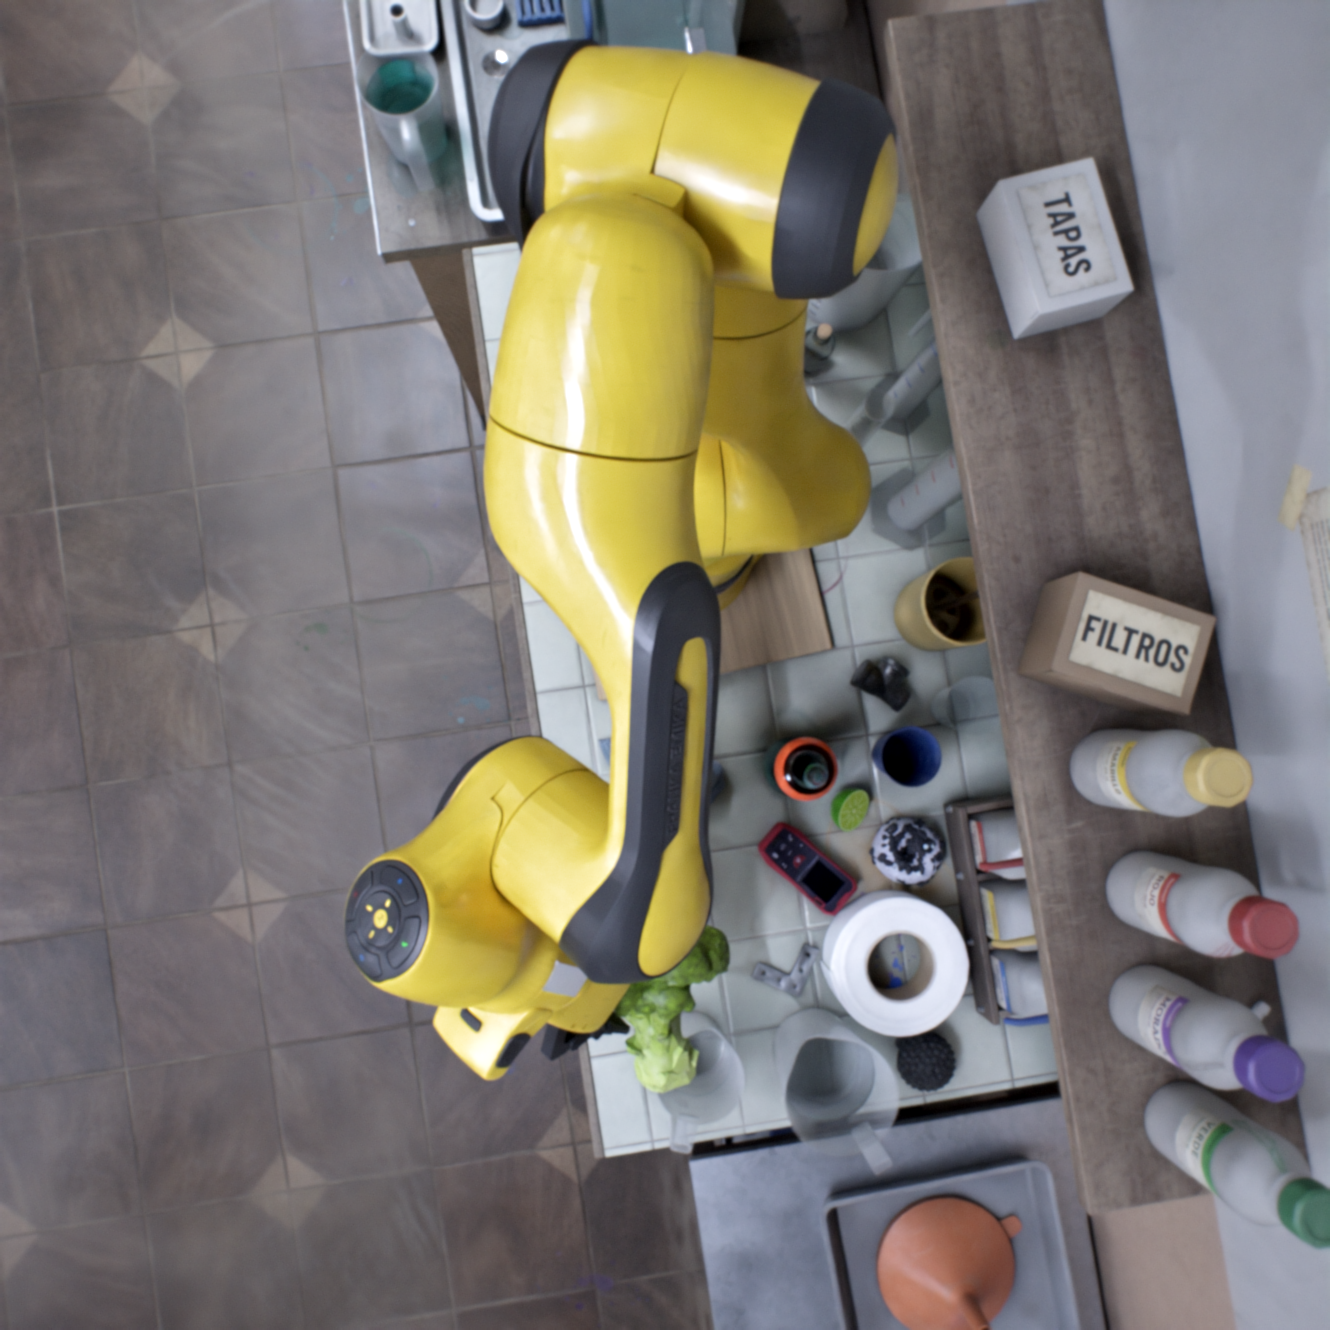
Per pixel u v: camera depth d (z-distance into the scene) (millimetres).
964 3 1018
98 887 1970
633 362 447
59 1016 1956
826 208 463
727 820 1163
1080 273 713
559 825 572
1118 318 763
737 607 1159
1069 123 769
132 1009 1962
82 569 2000
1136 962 740
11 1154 1940
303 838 1990
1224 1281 887
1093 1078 734
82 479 2008
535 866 569
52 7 2053
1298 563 656
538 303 447
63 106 2044
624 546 480
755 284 515
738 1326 1126
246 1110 1960
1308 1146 738
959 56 769
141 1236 1941
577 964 563
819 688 1174
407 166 1248
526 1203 1970
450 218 1247
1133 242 767
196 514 2014
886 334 1198
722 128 463
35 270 2026
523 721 2019
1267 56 615
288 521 2019
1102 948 739
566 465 466
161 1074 1958
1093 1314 1140
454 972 569
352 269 2049
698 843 559
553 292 441
